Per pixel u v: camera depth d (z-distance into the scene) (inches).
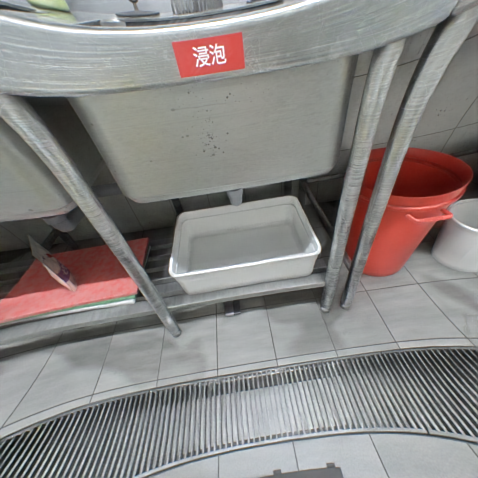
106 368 34.93
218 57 13.37
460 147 50.80
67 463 29.82
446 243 38.47
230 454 27.17
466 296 36.87
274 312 37.78
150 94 16.35
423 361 32.09
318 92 17.35
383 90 16.65
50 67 13.30
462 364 31.24
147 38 12.70
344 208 23.46
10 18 12.58
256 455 26.89
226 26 12.68
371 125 18.08
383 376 30.95
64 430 31.48
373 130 18.40
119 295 32.65
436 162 34.82
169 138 18.31
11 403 34.33
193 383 32.20
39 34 12.68
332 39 13.52
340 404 29.35
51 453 30.40
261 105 17.47
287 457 26.57
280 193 52.99
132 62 13.22
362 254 28.23
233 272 30.35
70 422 31.53
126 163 19.25
